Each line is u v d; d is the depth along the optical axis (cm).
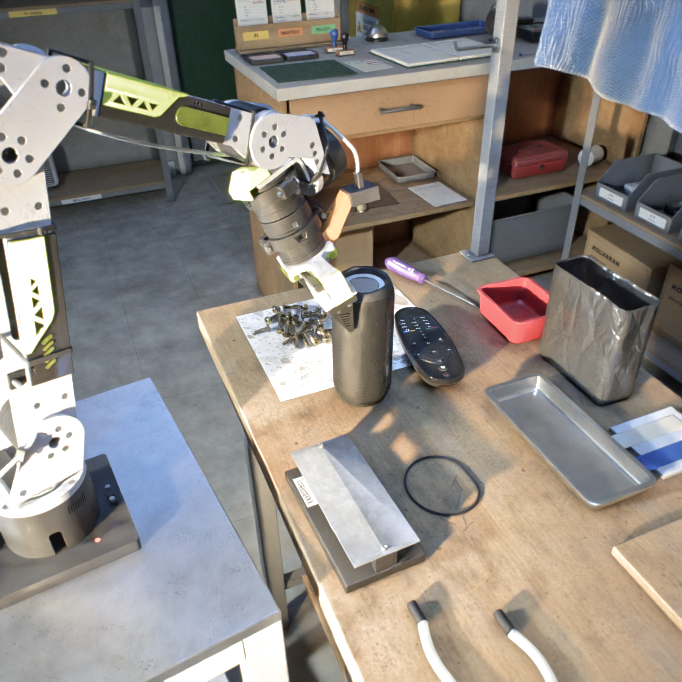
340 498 69.0
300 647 149.6
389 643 59.8
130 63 353.0
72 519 63.8
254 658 62.5
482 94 214.7
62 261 306.2
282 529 177.0
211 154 67.4
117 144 372.3
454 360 90.7
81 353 245.5
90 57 344.2
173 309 269.7
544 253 282.0
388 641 59.9
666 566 64.5
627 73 77.3
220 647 58.7
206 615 60.4
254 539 174.5
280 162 65.6
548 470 76.8
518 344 97.6
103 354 244.7
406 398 87.9
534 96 284.5
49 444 60.8
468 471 76.9
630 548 66.3
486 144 108.5
